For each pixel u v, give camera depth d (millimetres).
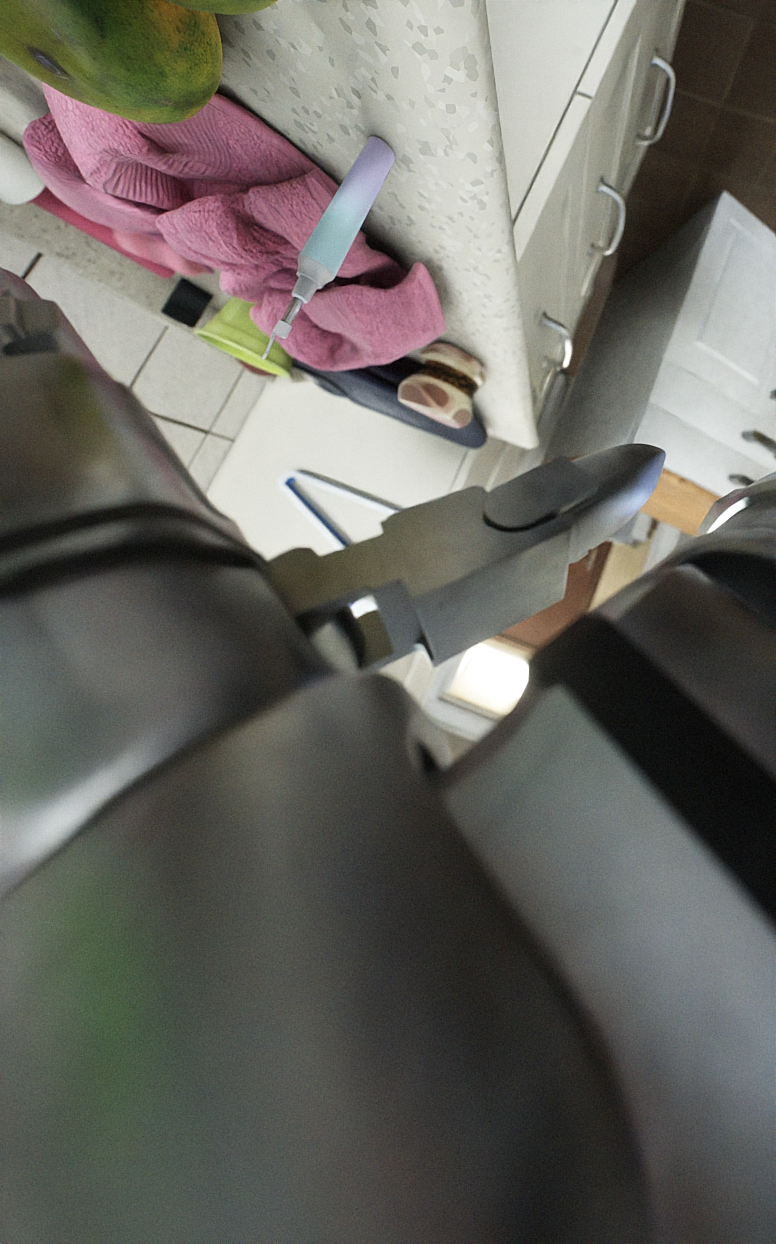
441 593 76
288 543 781
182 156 251
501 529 88
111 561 51
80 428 60
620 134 625
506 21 417
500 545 83
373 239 302
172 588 53
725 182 1094
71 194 274
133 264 539
